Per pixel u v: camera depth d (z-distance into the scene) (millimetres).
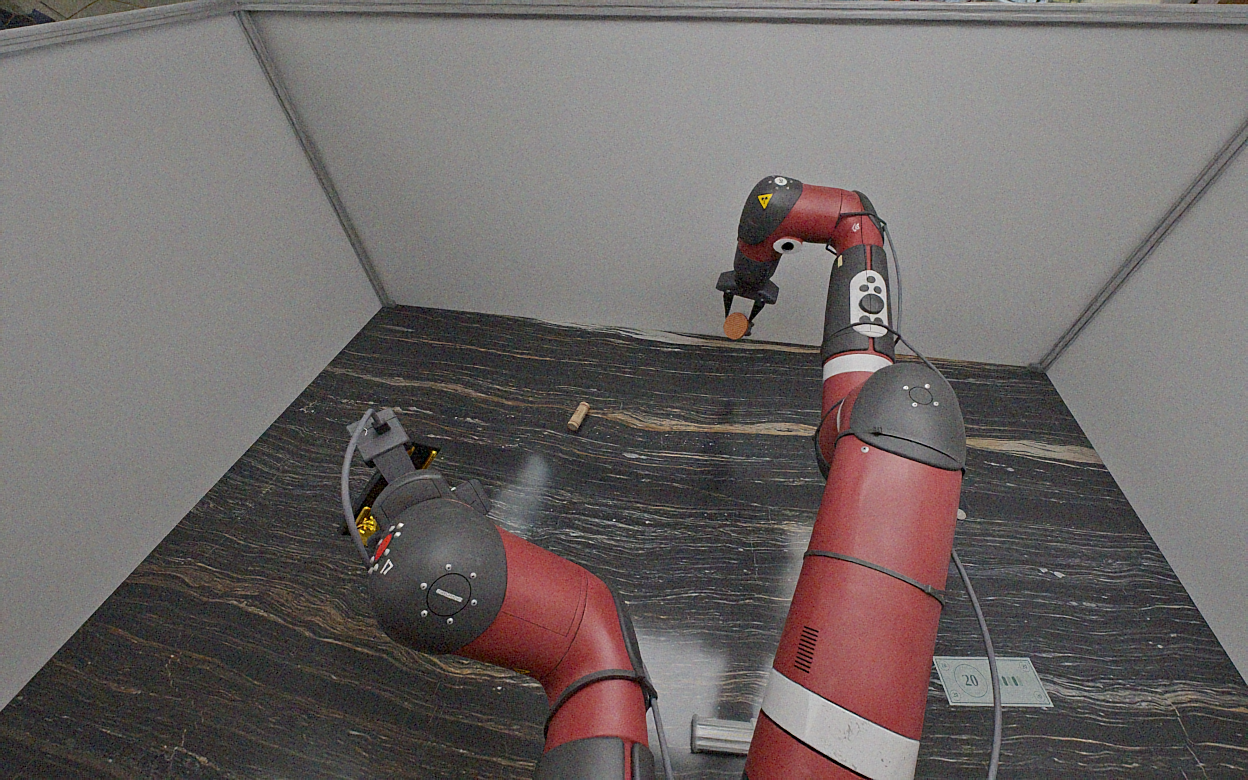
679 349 1267
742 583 821
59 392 721
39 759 657
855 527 363
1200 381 821
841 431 432
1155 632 759
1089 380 1054
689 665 732
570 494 951
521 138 1004
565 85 916
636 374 1199
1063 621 772
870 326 606
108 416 785
